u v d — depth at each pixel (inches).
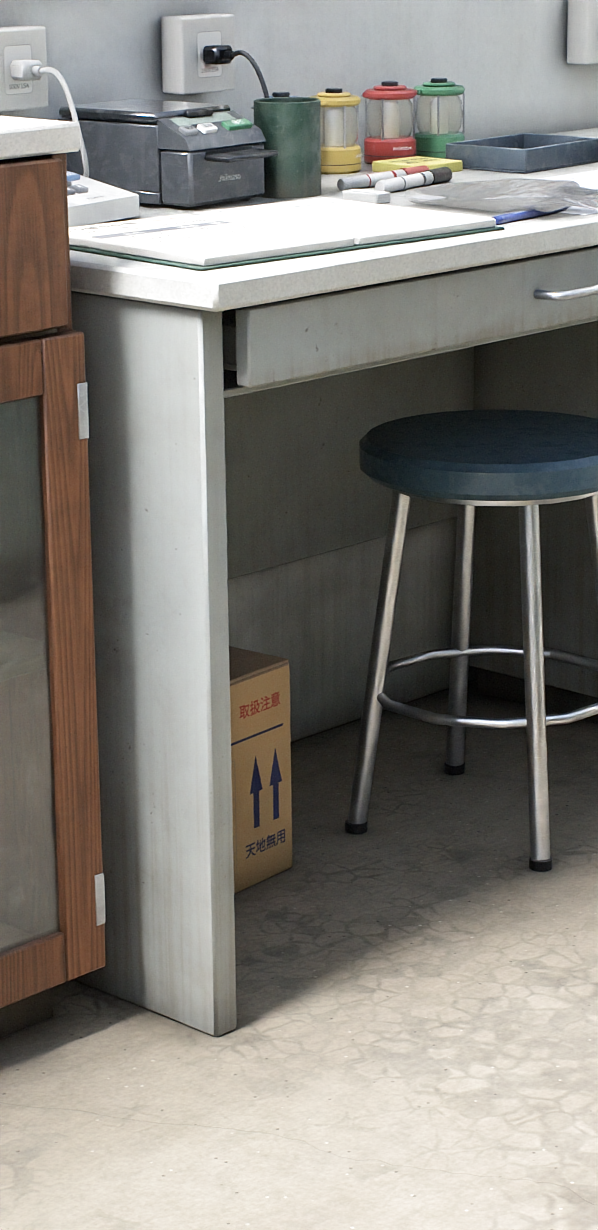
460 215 102.28
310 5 123.49
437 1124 91.63
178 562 94.58
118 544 96.63
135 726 98.04
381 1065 96.18
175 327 92.22
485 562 136.28
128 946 100.94
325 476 127.40
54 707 94.66
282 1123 91.83
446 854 116.60
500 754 129.61
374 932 108.17
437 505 133.91
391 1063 96.33
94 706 95.93
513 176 118.75
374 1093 94.00
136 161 109.19
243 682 110.44
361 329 96.36
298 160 111.40
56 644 94.03
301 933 108.15
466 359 133.55
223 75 117.98
